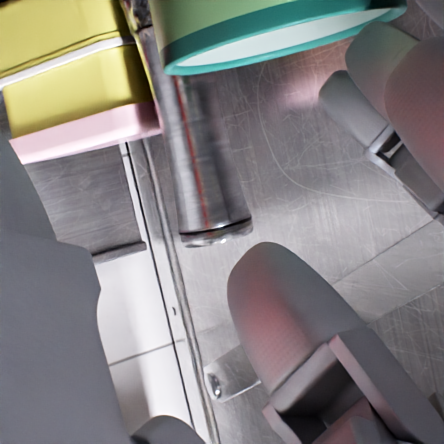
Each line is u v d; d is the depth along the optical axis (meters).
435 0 0.267
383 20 0.254
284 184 0.541
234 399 0.752
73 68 0.481
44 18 0.483
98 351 0.052
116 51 0.464
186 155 0.418
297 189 0.525
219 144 0.420
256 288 0.149
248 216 0.428
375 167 0.433
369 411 0.127
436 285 0.402
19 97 0.515
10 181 0.065
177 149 0.420
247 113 0.567
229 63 0.285
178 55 0.226
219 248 0.688
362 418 0.124
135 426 0.870
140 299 0.872
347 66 0.219
